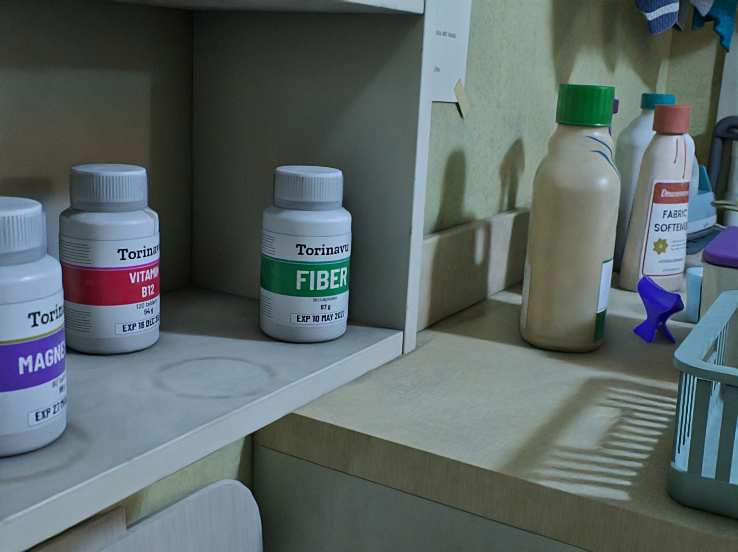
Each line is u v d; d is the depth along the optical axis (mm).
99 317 462
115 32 531
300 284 497
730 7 1538
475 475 630
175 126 588
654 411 749
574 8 1250
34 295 338
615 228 887
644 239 1147
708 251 799
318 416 701
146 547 594
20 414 343
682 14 1333
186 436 378
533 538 615
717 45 1745
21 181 490
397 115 519
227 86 580
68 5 498
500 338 932
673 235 1153
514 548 624
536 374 826
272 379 448
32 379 344
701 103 1779
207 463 688
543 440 678
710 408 726
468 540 643
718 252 796
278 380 447
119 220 455
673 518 566
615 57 1465
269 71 560
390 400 743
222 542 661
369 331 538
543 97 1200
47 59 492
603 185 853
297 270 495
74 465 343
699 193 1600
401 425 692
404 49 509
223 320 544
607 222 865
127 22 537
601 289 882
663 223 1143
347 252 510
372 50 520
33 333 340
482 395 765
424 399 749
